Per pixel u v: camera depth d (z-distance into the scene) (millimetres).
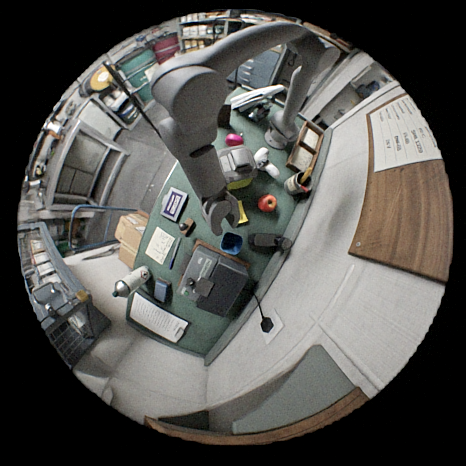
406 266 72
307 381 66
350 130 294
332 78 492
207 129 140
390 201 127
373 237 151
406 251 79
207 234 470
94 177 1033
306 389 54
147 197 1283
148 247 449
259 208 455
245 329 416
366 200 188
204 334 501
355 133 265
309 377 72
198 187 206
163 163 1271
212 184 206
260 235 446
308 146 454
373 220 161
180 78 53
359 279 158
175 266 467
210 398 232
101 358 157
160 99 73
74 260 458
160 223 450
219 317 500
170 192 431
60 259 194
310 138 475
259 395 145
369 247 154
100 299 437
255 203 479
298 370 85
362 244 171
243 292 500
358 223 197
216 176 201
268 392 139
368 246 157
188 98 70
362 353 71
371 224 163
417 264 53
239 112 443
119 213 1252
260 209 452
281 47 409
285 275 393
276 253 477
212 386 295
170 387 239
